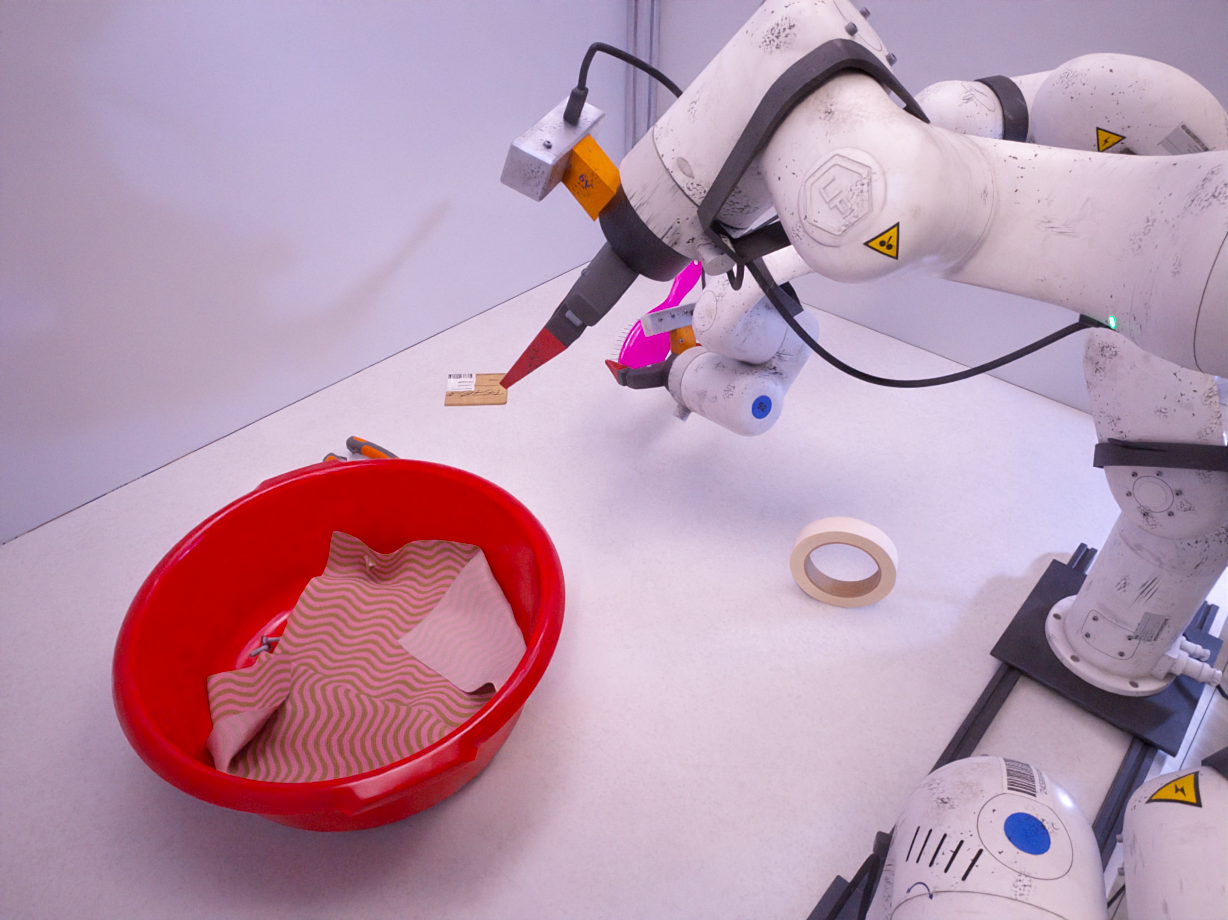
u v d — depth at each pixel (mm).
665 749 800
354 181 1154
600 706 837
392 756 759
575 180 469
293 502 882
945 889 379
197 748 750
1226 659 1990
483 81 1242
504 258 1432
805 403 1245
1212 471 612
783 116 380
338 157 1120
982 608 939
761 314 855
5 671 861
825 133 365
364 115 1122
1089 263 398
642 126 1491
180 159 970
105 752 791
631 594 952
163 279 1015
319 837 730
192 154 978
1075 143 642
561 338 472
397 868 710
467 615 892
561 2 1287
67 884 695
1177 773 368
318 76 1051
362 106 1114
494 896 693
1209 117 603
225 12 938
